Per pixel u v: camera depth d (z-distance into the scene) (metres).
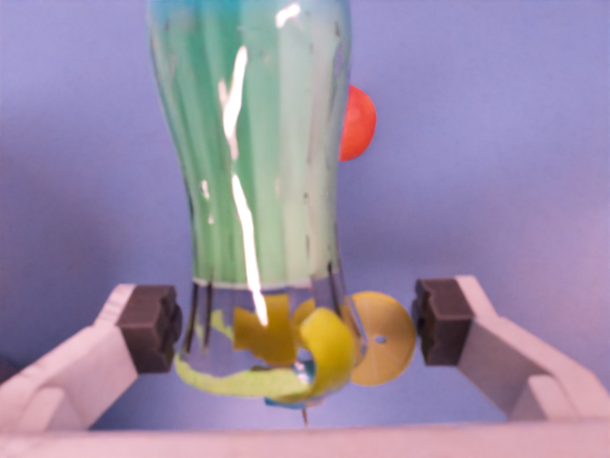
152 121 0.331
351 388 0.263
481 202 0.293
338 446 0.058
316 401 0.112
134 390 0.272
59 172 0.324
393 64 0.331
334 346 0.082
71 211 0.313
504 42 0.330
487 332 0.087
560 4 0.337
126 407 0.269
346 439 0.059
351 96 0.269
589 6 0.334
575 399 0.071
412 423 0.255
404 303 0.276
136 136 0.328
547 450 0.056
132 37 0.358
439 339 0.094
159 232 0.303
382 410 0.258
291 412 0.262
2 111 0.345
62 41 0.362
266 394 0.082
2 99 0.349
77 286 0.296
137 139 0.327
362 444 0.058
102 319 0.092
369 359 0.106
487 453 0.056
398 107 0.319
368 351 0.106
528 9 0.337
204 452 0.057
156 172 0.318
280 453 0.057
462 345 0.096
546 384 0.073
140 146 0.325
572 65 0.319
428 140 0.309
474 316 0.091
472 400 0.256
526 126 0.307
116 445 0.058
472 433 0.059
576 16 0.332
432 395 0.259
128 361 0.095
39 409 0.071
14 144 0.335
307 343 0.080
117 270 0.297
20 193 0.321
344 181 0.305
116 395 0.094
